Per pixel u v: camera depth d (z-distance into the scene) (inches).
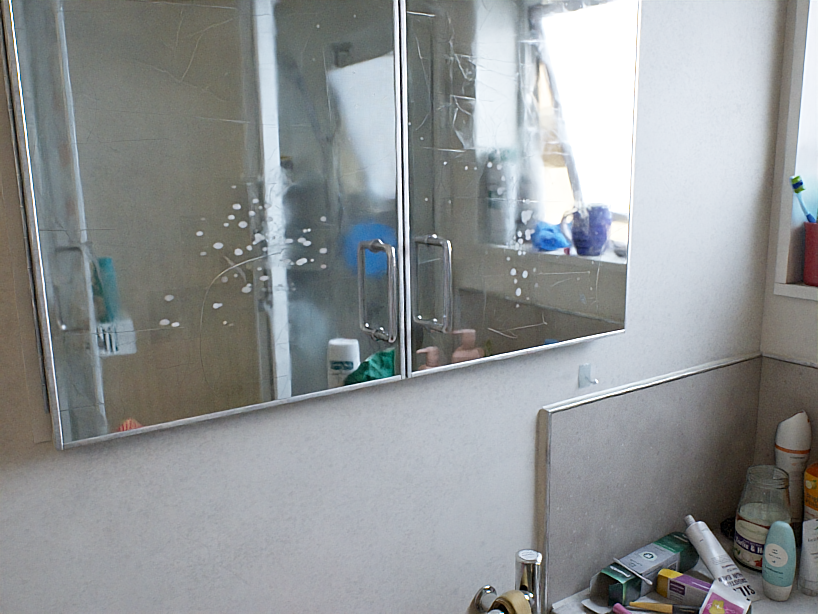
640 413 43.17
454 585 37.64
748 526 44.53
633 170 38.15
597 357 40.91
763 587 42.29
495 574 39.16
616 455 42.56
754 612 40.75
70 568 26.92
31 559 26.12
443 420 35.53
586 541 42.29
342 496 33.00
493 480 38.00
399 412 34.01
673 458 45.66
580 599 42.26
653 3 38.96
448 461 36.11
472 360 34.22
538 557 35.22
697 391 45.94
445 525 36.66
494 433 37.51
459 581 37.79
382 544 34.67
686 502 47.18
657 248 42.27
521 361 37.76
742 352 48.70
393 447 34.13
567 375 39.81
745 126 45.03
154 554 28.59
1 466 25.11
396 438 34.15
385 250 29.37
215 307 27.00
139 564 28.32
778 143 46.99
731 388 47.96
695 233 43.98
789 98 46.05
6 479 25.26
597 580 42.27
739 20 43.11
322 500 32.45
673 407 44.84
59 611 26.94
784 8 45.33
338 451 32.51
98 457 26.84
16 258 24.26
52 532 26.37
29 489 25.72
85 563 27.19
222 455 29.51
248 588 31.10
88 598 27.45
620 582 42.30
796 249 47.31
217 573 30.20
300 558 32.29
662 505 45.80
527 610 34.27
